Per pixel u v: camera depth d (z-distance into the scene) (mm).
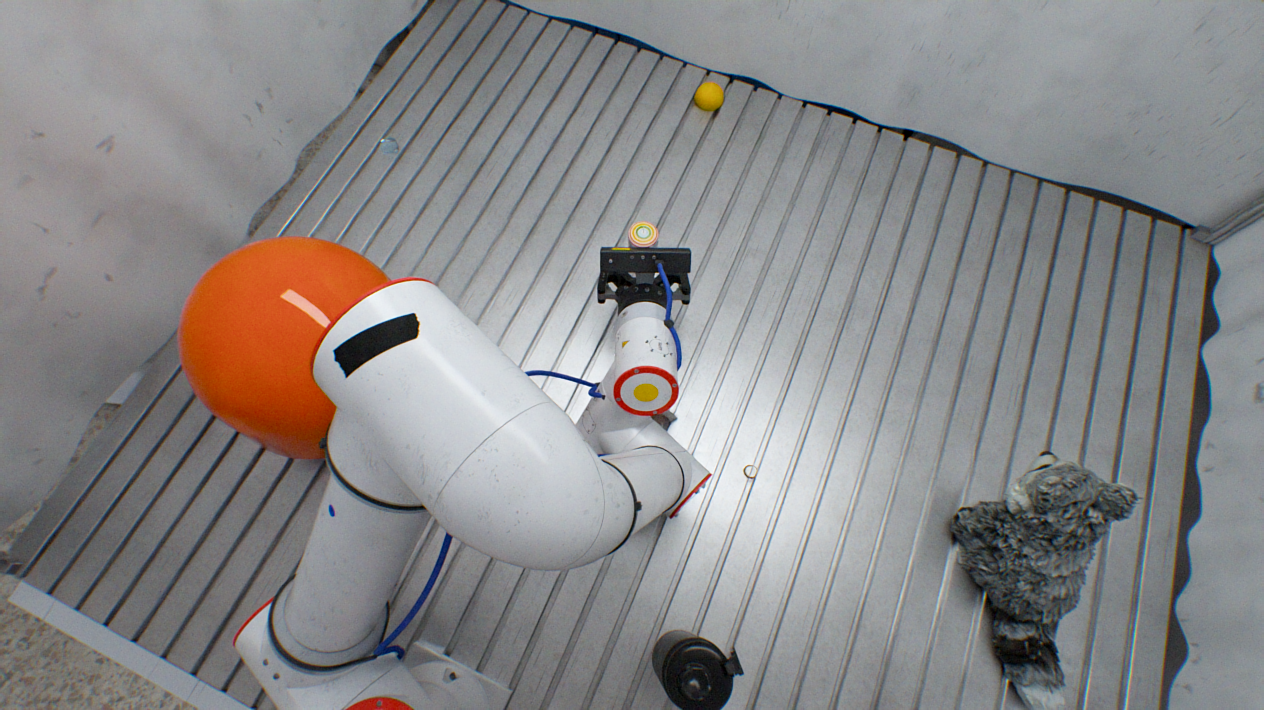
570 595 866
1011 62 983
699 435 963
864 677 828
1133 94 942
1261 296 955
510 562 413
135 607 859
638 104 1190
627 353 743
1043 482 729
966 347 1018
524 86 1207
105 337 913
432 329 422
